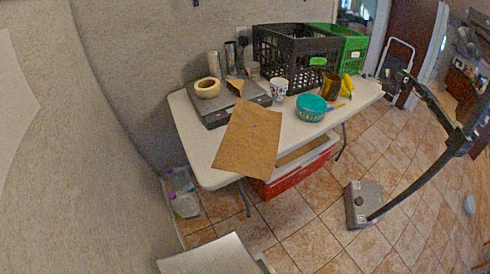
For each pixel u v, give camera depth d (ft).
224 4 2.279
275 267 2.765
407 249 2.282
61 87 0.991
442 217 2.394
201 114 2.122
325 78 2.207
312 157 3.303
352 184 3.413
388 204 2.201
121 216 1.465
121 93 2.377
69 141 1.018
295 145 1.934
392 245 2.525
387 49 5.400
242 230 3.402
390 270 2.082
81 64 1.475
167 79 2.710
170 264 1.261
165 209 3.266
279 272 2.677
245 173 1.709
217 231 3.392
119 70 2.126
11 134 0.305
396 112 5.930
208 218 3.616
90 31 1.450
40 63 0.619
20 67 0.363
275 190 3.551
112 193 1.518
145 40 2.073
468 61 4.847
